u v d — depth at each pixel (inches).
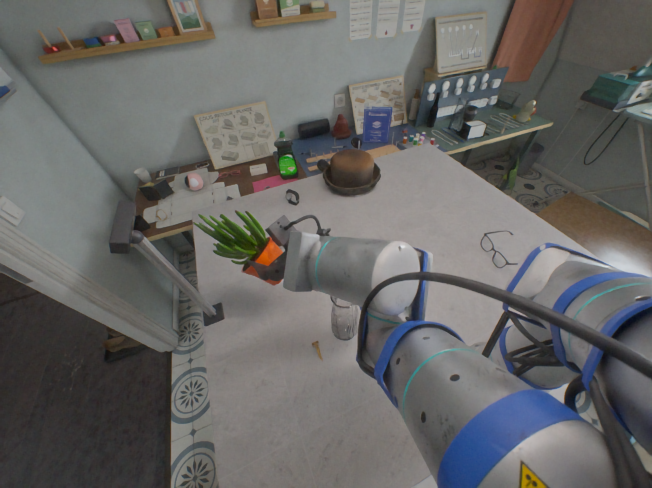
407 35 62.12
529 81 88.99
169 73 49.78
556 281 10.99
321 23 53.63
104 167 57.01
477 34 65.15
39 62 41.75
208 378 25.19
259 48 52.61
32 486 45.69
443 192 43.09
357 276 11.61
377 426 22.02
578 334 4.46
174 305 67.54
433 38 65.10
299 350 26.67
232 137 59.51
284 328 28.34
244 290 31.86
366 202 42.19
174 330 63.62
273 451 21.17
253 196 44.63
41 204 37.36
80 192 46.76
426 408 7.25
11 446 49.85
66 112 47.73
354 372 25.01
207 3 44.82
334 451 21.01
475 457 5.17
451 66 65.81
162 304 62.43
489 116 74.12
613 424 5.03
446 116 73.07
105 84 47.15
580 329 4.45
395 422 22.15
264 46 52.69
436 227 37.69
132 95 49.93
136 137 55.35
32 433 51.27
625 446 4.54
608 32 69.87
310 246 14.89
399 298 11.68
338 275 12.60
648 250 54.55
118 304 46.20
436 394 7.22
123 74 47.17
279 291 31.55
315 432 21.93
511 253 33.88
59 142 45.50
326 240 14.79
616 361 5.69
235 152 60.81
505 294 5.46
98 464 47.65
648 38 63.44
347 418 22.51
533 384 17.79
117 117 51.48
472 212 39.51
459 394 6.67
